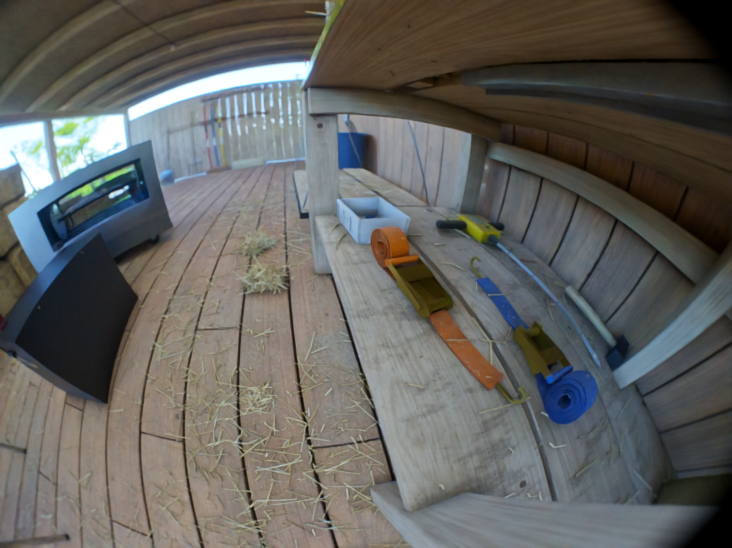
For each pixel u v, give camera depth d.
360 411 0.424
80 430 0.213
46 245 0.476
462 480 0.112
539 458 0.092
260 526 0.142
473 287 0.383
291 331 0.625
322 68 0.210
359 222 0.468
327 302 0.713
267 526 0.145
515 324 0.290
